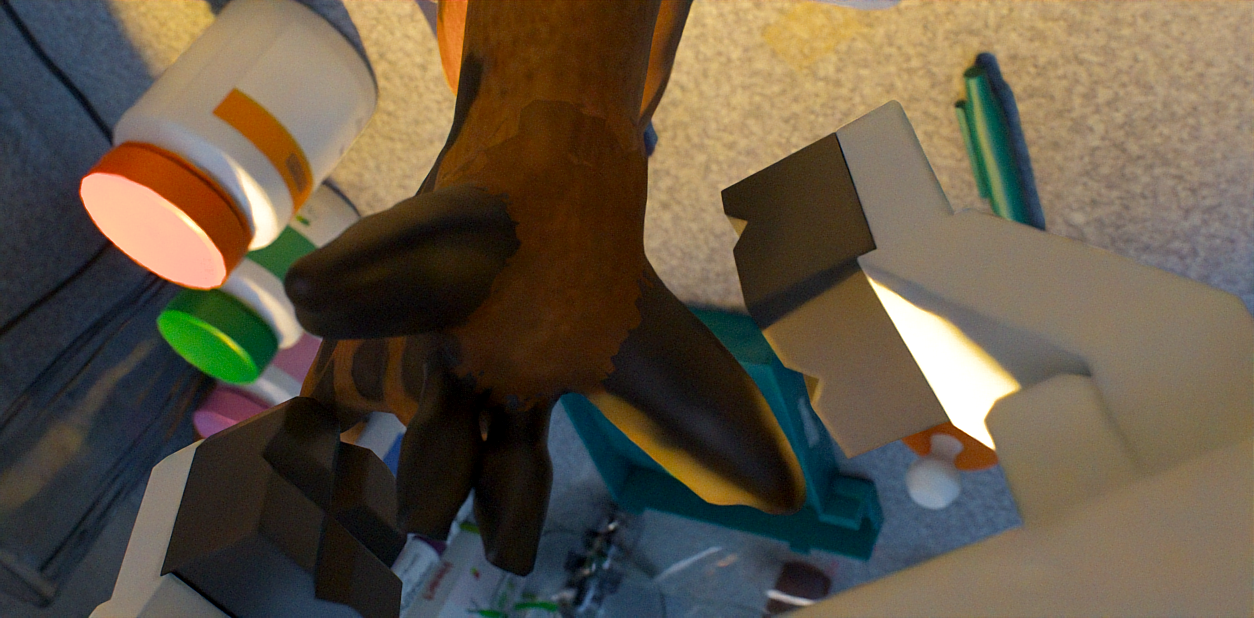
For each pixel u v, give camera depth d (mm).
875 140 88
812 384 89
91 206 476
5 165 678
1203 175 379
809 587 717
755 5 402
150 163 453
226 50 480
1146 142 379
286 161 478
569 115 84
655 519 735
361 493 110
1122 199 400
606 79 89
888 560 651
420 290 70
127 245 490
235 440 105
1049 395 63
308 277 64
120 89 612
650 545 767
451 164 87
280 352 655
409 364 86
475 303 76
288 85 481
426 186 98
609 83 89
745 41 415
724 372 79
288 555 96
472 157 84
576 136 84
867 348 86
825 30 398
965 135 396
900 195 82
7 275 690
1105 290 67
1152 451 58
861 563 667
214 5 526
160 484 106
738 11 407
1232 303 62
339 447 113
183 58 485
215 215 459
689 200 492
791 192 89
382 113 534
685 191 488
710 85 438
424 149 542
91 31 582
